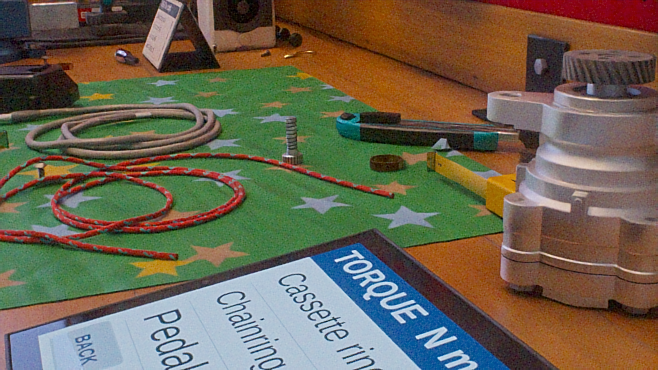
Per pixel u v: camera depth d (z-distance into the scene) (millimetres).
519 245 417
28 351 361
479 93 897
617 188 398
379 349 323
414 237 504
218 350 339
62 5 1192
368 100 877
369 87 942
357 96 897
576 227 401
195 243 504
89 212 559
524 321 400
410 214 543
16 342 370
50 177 614
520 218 413
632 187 398
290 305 366
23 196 597
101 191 604
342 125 723
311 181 615
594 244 399
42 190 607
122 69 1093
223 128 774
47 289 446
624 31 676
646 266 391
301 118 804
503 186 521
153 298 392
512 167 638
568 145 405
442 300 352
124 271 467
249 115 821
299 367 319
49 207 573
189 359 336
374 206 559
